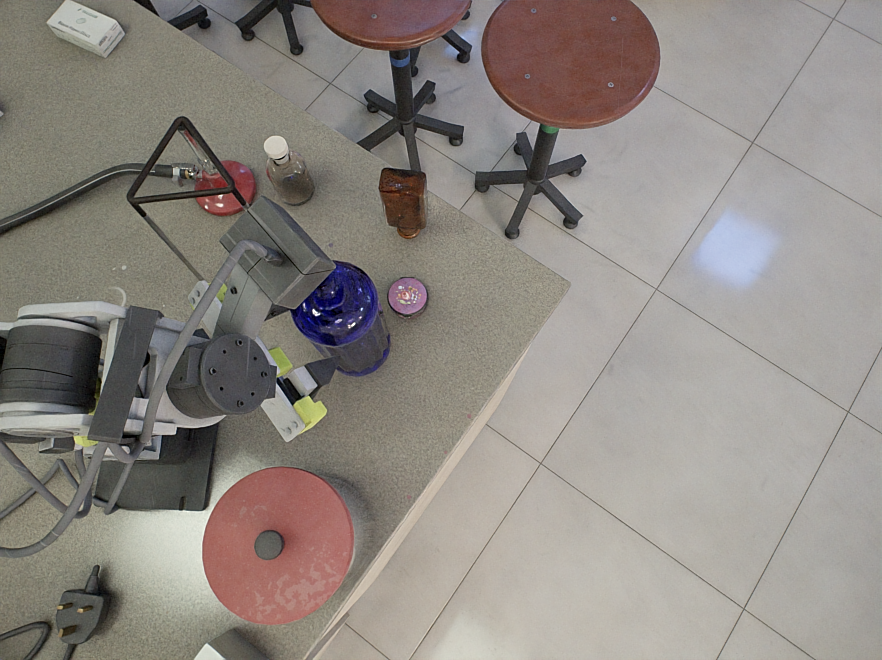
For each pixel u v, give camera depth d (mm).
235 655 572
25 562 642
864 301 1624
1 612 627
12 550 385
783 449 1509
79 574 638
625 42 1173
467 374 701
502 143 1772
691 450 1509
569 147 1768
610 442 1516
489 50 1165
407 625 1394
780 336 1596
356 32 1185
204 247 750
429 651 1378
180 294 732
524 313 723
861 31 1891
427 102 1805
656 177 1738
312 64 1858
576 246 1674
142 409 381
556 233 1686
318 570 480
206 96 816
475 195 1722
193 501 651
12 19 857
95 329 390
